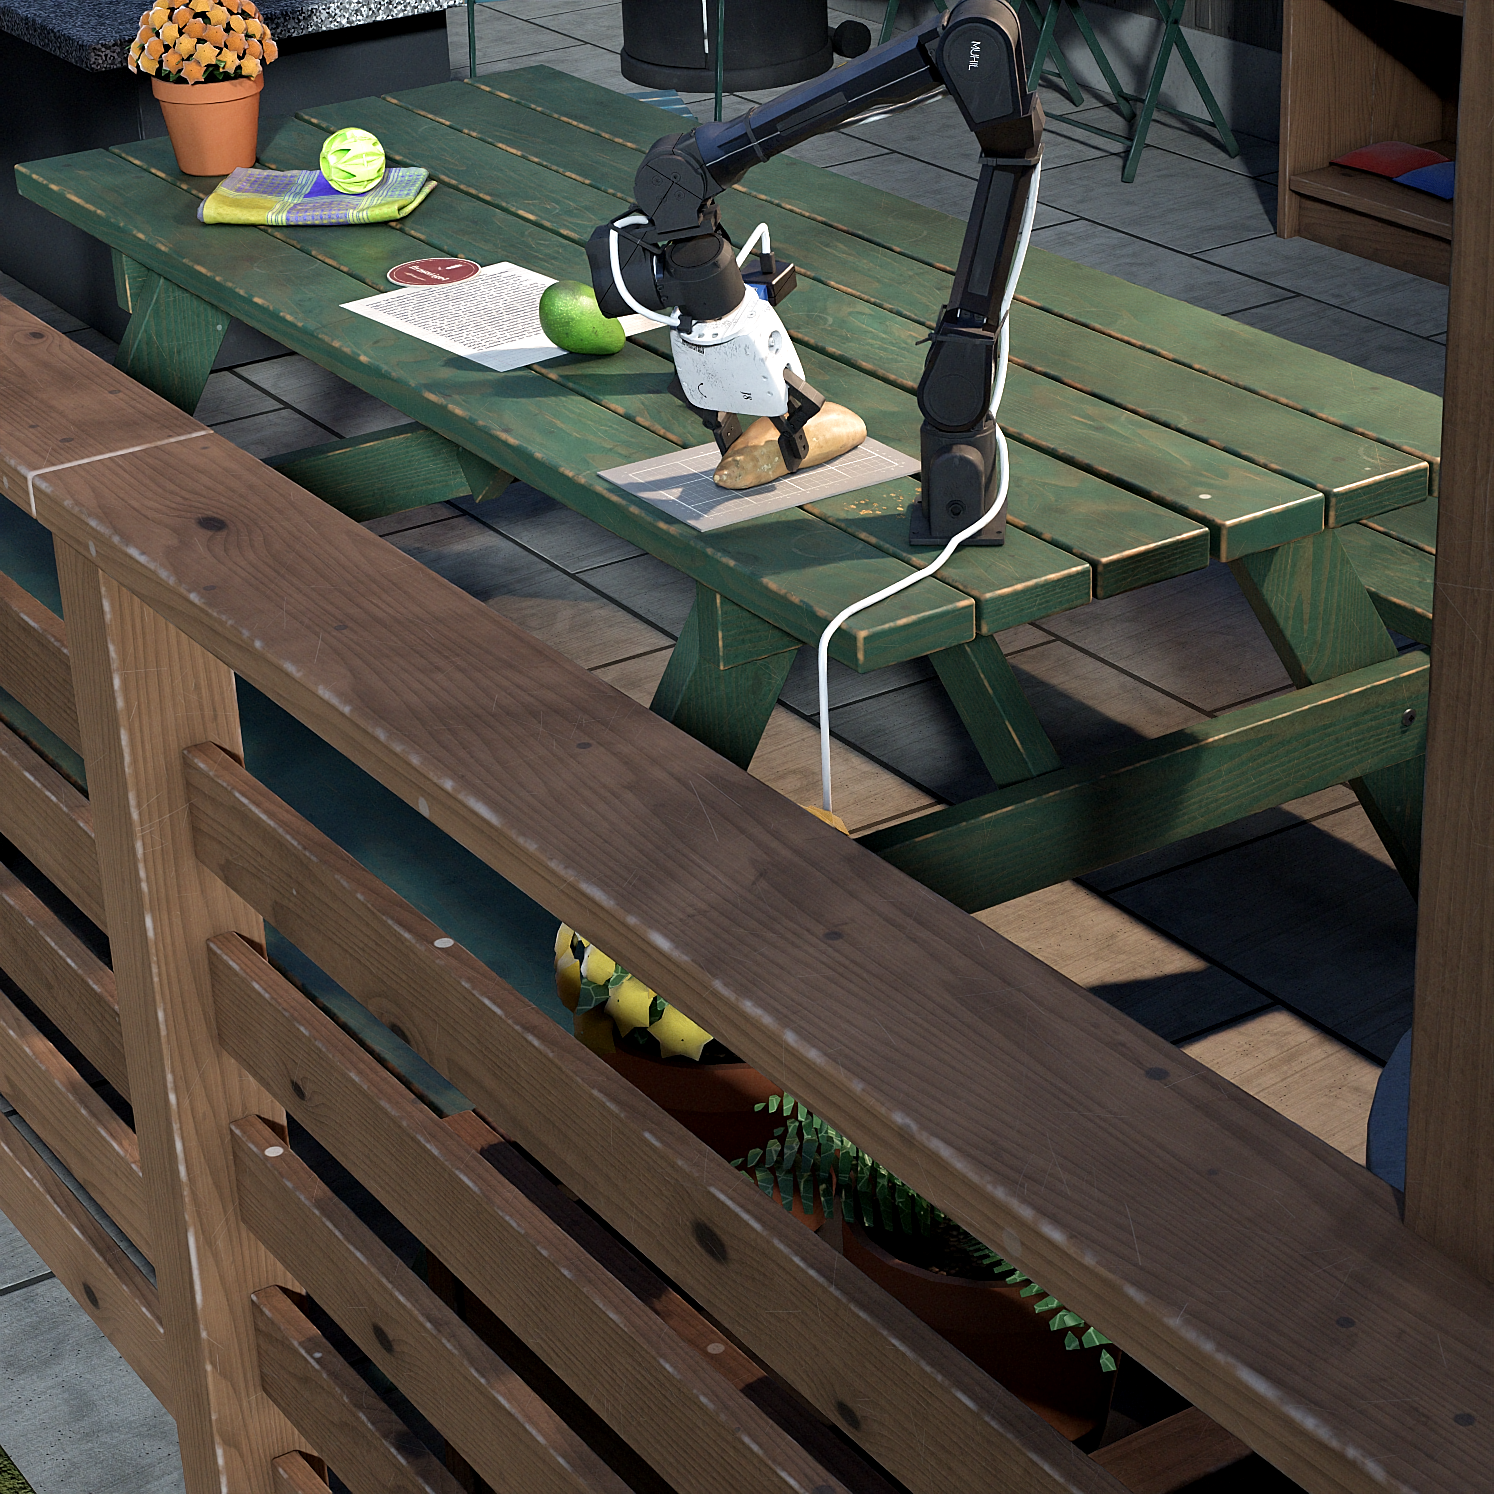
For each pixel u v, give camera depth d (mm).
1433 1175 1364
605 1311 1986
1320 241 6012
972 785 4080
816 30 7242
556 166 3917
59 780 2678
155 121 5368
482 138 4051
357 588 2066
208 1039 2459
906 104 2740
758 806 1769
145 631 2315
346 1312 2379
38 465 2290
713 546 2819
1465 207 1199
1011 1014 1560
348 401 5463
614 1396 2007
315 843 2215
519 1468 2172
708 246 2775
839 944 1628
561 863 1720
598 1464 2102
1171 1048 1526
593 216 3723
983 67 2641
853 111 2692
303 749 3220
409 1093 2217
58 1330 3122
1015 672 4379
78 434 2344
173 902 2403
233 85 3882
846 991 1586
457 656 1965
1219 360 3194
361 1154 2267
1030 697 4306
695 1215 1844
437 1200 2170
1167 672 4358
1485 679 1257
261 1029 2373
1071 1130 1467
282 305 3475
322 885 2195
